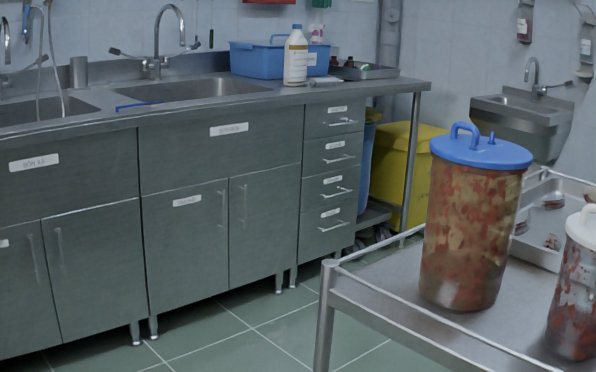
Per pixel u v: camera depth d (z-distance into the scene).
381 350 1.991
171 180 1.792
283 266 2.264
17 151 1.406
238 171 1.970
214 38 2.459
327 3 2.768
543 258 0.796
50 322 1.608
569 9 2.293
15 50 1.855
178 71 2.366
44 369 1.716
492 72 2.747
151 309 1.874
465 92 2.908
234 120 1.896
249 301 2.310
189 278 1.952
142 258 1.795
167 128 1.727
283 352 1.968
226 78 2.319
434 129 2.943
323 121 2.185
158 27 2.161
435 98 3.073
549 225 0.971
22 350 1.552
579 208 1.065
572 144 2.455
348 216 2.455
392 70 2.555
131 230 1.738
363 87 2.243
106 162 1.614
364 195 2.756
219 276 2.046
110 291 1.740
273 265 2.223
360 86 2.254
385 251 2.829
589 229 0.543
